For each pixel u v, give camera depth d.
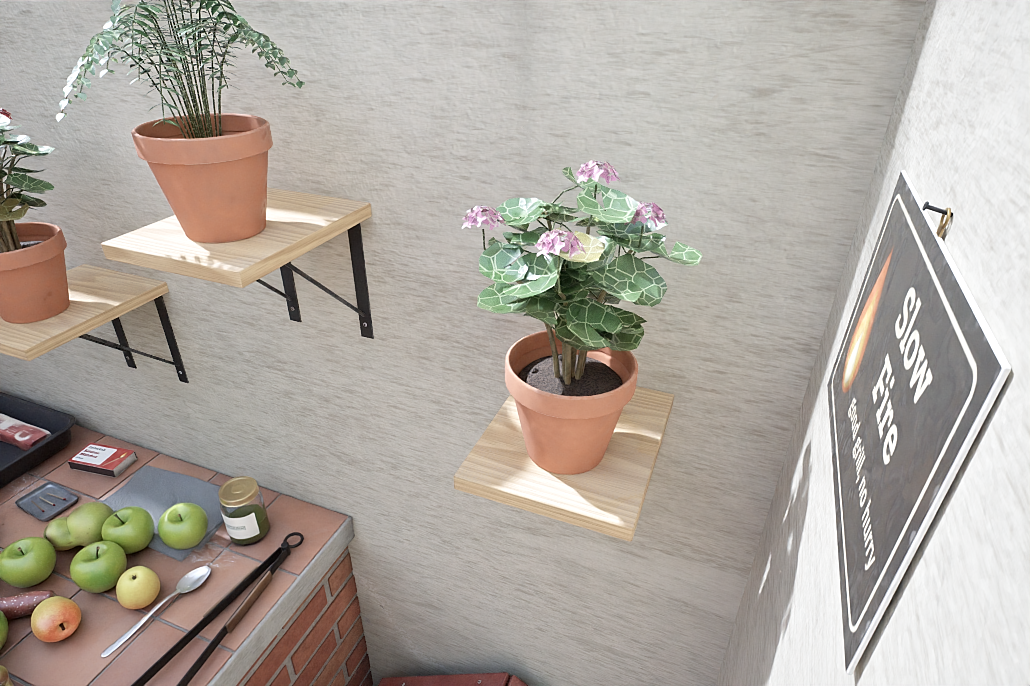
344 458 1.143
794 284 0.695
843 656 0.374
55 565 1.104
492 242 0.604
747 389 0.777
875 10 0.554
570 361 0.642
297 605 1.100
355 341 0.989
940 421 0.285
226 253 0.692
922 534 0.282
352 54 0.758
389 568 1.260
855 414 0.446
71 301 1.020
